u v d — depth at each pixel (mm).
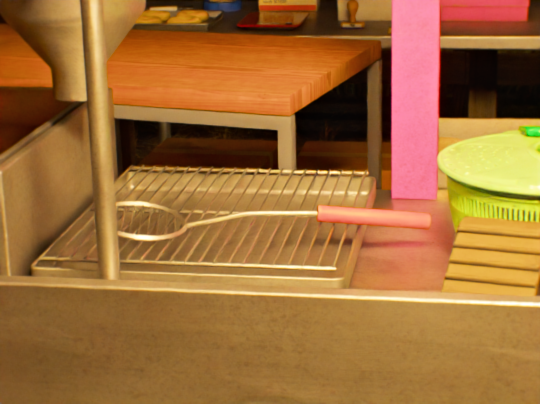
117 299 1116
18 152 1379
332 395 1108
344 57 2270
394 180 1665
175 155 3664
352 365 1096
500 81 5126
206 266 1345
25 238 1384
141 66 2239
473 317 1064
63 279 1135
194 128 5865
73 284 1122
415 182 1661
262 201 1543
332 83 2174
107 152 1259
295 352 1102
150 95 2079
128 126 2666
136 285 1116
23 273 1380
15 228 1353
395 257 1458
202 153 3677
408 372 1089
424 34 1603
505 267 1205
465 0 3364
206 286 1109
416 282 1380
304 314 1090
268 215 1441
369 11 3422
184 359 1122
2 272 1342
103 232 1280
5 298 1135
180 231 1421
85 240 1418
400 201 1663
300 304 1088
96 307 1122
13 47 2457
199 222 1441
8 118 1706
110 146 1261
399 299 1072
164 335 1119
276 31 3305
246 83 2077
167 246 1396
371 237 1527
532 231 1233
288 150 2012
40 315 1134
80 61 1424
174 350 1121
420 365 1085
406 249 1483
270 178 1695
